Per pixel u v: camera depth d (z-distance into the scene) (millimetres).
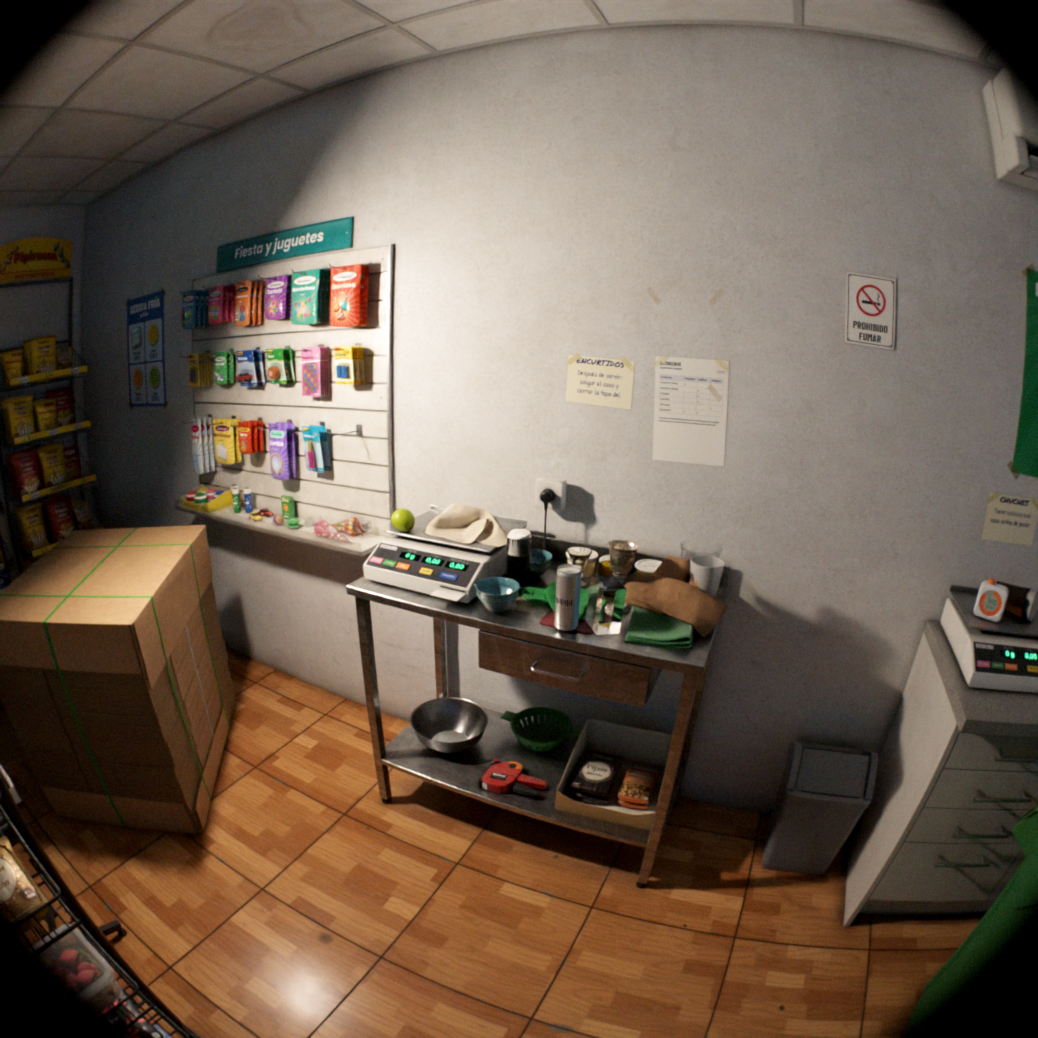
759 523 1620
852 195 1265
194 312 2190
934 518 1386
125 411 2810
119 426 2873
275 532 2170
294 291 1954
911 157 1147
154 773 1499
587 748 1901
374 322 1960
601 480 1790
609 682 1379
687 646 1352
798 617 1629
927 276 1235
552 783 1758
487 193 1698
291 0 1109
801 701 1679
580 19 1345
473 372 1875
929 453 1355
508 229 1704
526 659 1460
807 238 1359
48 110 1278
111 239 2599
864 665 1566
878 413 1399
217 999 982
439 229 1795
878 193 1229
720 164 1397
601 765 1741
